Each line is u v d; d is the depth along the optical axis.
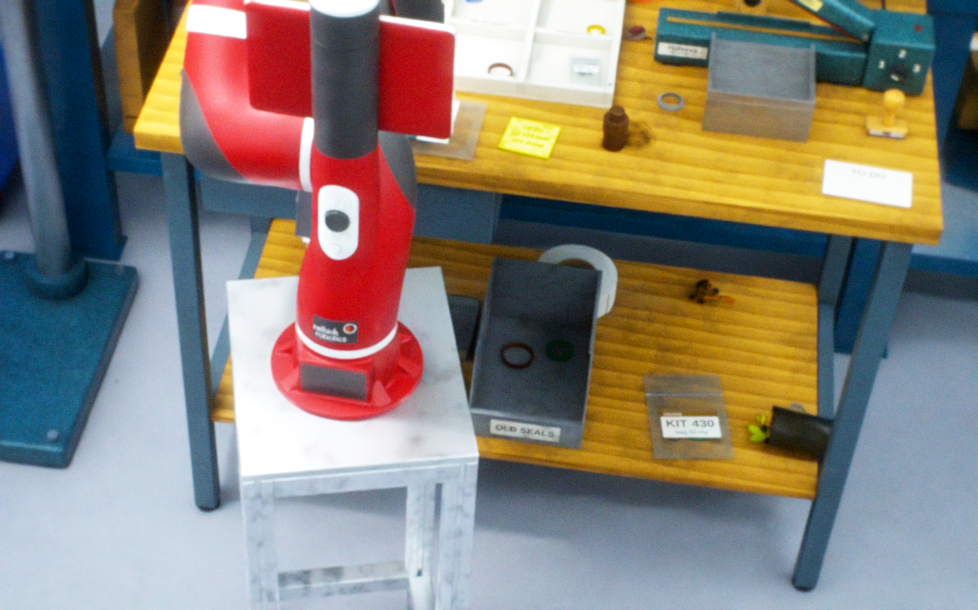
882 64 2.805
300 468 2.360
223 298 3.743
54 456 3.369
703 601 3.251
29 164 3.425
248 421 2.413
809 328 3.397
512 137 2.717
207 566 3.254
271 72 2.193
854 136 2.765
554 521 3.365
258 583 2.509
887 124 2.755
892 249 2.700
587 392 3.104
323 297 2.336
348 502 3.374
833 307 3.480
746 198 2.650
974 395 3.648
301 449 2.383
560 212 3.590
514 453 3.141
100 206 3.714
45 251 3.577
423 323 2.561
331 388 2.424
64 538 3.283
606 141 2.702
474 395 3.190
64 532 3.293
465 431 2.419
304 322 2.383
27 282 3.670
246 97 2.288
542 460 3.140
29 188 3.471
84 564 3.244
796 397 3.269
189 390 3.120
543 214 3.599
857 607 3.257
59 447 3.364
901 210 2.647
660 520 3.379
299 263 3.457
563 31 2.871
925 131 2.783
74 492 3.360
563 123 2.754
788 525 3.385
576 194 2.668
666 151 2.718
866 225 2.636
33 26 3.227
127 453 3.433
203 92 2.293
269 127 2.277
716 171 2.690
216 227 3.897
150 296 3.737
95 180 3.666
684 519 3.383
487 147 2.705
